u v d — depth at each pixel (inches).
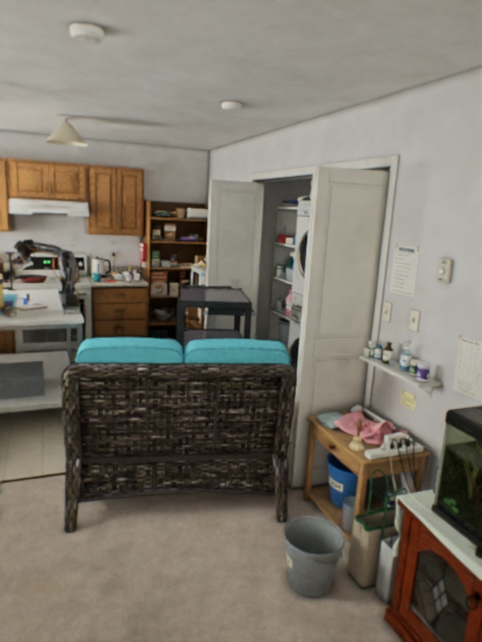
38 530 104.72
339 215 111.86
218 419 109.58
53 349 205.13
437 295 100.61
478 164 90.07
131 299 214.02
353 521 101.06
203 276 196.08
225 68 98.02
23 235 214.62
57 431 150.18
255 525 110.24
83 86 119.61
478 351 91.39
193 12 70.84
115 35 82.24
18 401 148.23
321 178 108.55
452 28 71.66
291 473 125.28
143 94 124.79
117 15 73.48
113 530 106.00
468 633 69.51
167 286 233.56
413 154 105.82
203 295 157.83
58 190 204.05
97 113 154.61
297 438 122.01
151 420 107.28
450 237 96.87
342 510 105.93
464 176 93.16
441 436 100.83
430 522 74.97
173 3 68.08
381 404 118.89
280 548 103.12
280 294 202.97
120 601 87.14
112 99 132.72
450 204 96.60
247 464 114.38
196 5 68.34
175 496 119.67
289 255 200.48
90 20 76.07
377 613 87.51
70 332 198.68
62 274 177.67
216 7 68.66
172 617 84.33
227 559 99.04
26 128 195.51
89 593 88.56
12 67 105.73
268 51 86.27
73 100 136.74
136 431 108.02
